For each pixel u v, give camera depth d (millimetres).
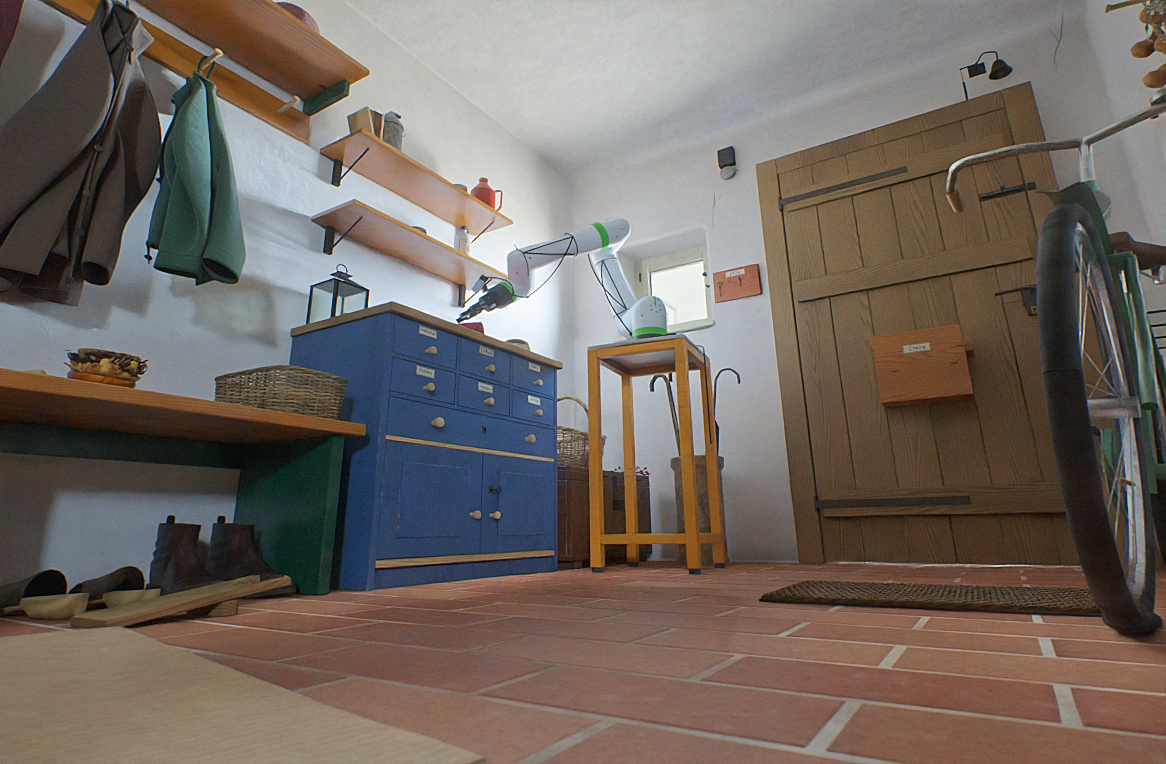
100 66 1485
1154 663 674
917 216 2604
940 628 914
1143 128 2140
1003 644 788
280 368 1507
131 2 1772
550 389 2390
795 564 2460
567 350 3380
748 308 2948
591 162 3550
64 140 1394
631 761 407
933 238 2550
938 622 970
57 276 1406
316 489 1571
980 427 2319
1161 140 1998
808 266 2797
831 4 2492
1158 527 1511
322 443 1603
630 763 404
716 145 3264
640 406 3122
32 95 1536
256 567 1491
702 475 2603
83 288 1556
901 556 2336
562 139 3337
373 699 563
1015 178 2446
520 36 2636
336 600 1365
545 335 3228
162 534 1460
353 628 974
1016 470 2217
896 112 2806
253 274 1940
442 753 396
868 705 528
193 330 1760
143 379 1633
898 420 2454
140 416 1320
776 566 2355
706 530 2538
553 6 2487
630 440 2565
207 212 1577
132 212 1623
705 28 2605
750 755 416
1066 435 709
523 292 2480
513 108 3087
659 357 2484
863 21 2577
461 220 2723
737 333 2946
